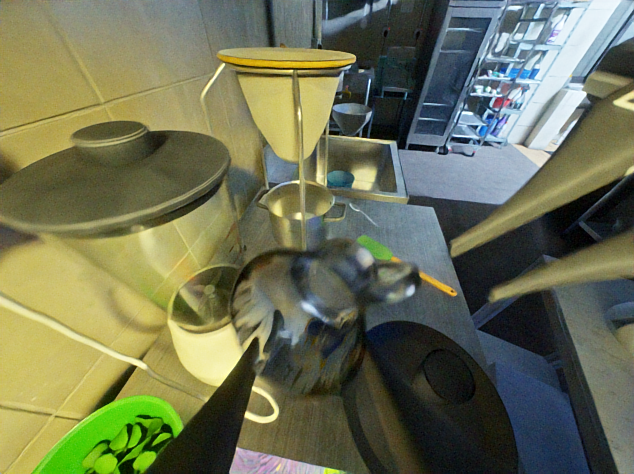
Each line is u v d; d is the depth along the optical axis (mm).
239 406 80
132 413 303
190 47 424
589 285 654
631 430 415
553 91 2878
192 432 63
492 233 111
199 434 63
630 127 93
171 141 194
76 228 122
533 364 987
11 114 217
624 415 431
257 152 787
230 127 597
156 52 357
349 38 2878
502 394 818
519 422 761
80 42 261
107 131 151
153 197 139
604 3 2326
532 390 830
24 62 221
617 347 525
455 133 2980
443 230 1861
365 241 604
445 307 479
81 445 275
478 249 1708
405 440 64
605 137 96
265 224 664
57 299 275
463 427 328
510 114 3128
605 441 407
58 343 282
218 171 168
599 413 432
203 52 460
